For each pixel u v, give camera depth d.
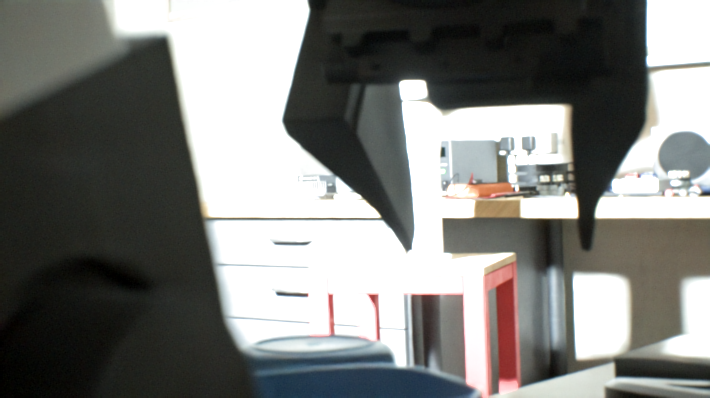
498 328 2.458
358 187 0.410
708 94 2.892
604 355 3.086
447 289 2.184
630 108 0.360
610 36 0.370
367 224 2.781
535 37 0.360
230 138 3.875
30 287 0.104
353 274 2.229
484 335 2.166
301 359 0.378
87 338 0.097
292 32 3.696
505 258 2.369
